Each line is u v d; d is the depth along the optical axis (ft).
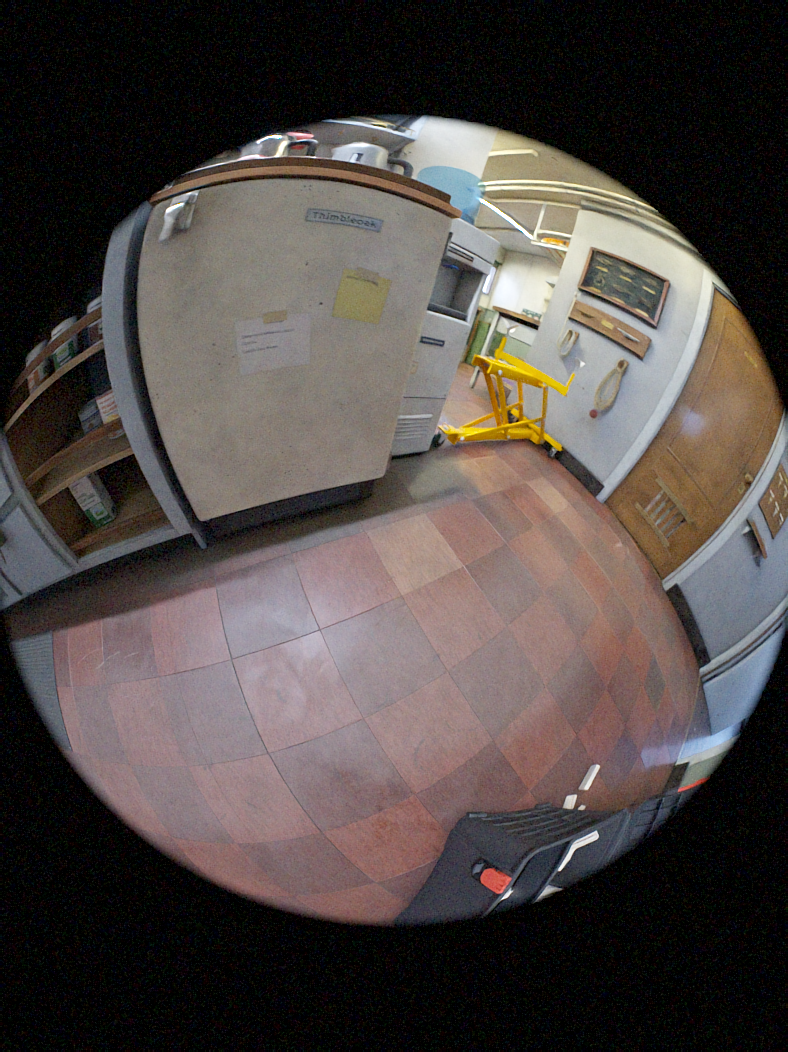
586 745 1.208
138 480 1.675
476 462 3.793
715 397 1.174
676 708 1.207
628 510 3.749
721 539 1.623
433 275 1.036
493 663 1.785
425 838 0.689
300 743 1.129
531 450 4.810
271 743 1.067
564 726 1.386
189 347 0.751
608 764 0.973
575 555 2.905
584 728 1.346
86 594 1.027
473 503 3.084
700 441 1.851
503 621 2.072
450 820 0.819
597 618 2.259
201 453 1.241
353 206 0.503
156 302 0.434
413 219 0.655
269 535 2.151
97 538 1.001
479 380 8.237
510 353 9.601
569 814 0.496
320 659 1.575
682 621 2.419
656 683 1.608
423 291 1.118
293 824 0.639
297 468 1.787
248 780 0.804
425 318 1.881
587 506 3.928
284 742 1.101
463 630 1.953
